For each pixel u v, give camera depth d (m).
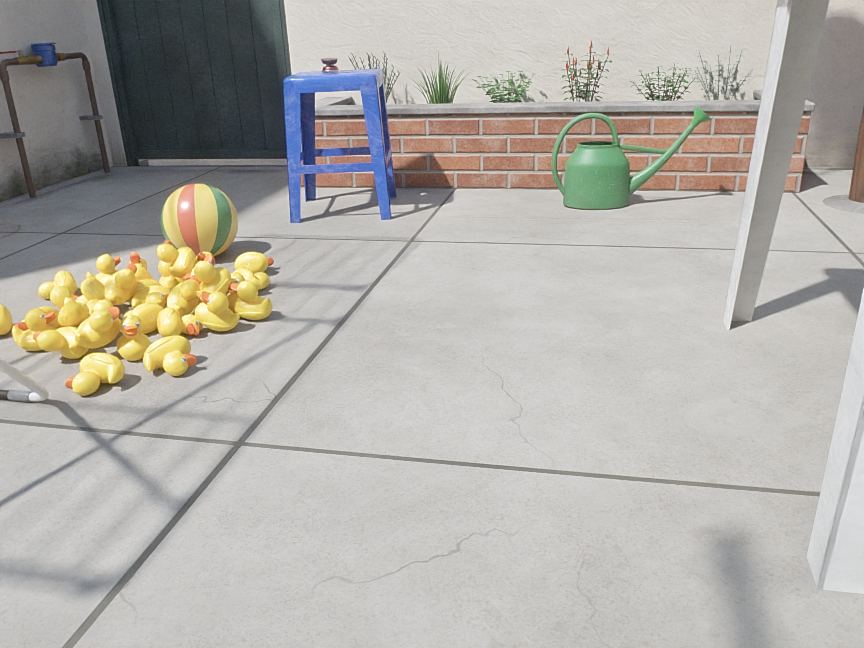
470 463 1.093
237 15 3.196
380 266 1.964
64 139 3.242
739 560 0.876
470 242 2.141
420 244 2.137
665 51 2.864
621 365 1.368
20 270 2.064
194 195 1.977
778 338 1.449
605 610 0.813
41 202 2.882
